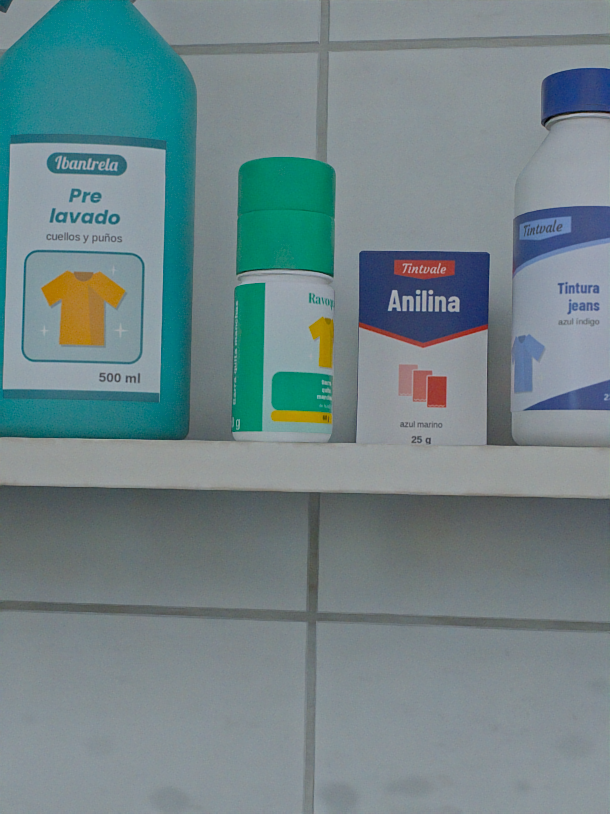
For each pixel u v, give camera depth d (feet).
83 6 1.934
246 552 2.335
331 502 2.319
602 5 2.297
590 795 2.232
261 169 1.748
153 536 2.360
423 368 2.075
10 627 2.388
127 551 2.365
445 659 2.277
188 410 1.963
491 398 2.289
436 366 2.074
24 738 2.374
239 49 2.388
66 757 2.362
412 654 2.286
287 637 2.318
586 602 2.250
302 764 2.303
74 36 1.909
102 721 2.356
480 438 2.064
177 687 2.340
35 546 2.389
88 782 2.354
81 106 1.899
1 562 2.396
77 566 2.376
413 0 2.344
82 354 1.882
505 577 2.271
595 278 1.681
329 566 2.314
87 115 1.899
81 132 1.898
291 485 1.600
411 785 2.275
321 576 2.315
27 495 2.396
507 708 2.258
